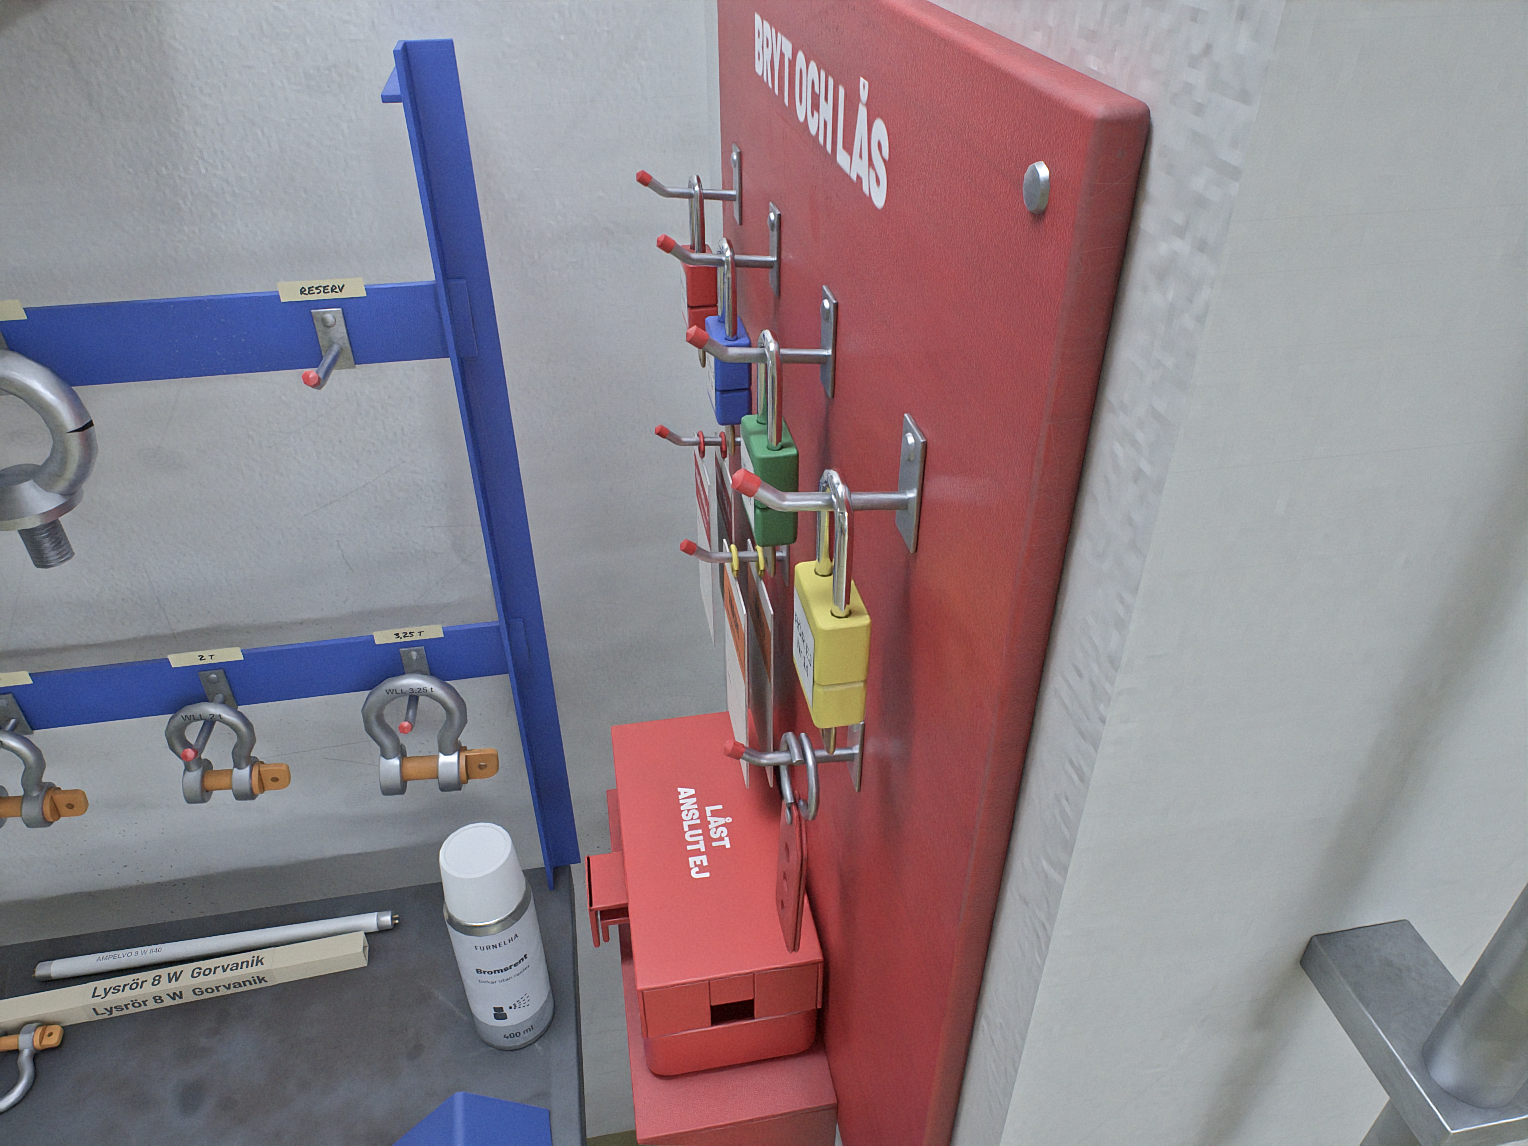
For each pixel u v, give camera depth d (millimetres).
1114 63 209
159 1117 809
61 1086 829
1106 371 226
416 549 932
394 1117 808
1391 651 248
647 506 949
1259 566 225
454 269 668
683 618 1028
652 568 988
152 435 831
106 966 903
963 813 316
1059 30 230
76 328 641
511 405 871
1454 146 178
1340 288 189
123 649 936
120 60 686
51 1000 866
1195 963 312
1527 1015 251
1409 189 181
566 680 1046
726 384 521
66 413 623
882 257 337
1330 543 225
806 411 479
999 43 245
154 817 1051
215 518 881
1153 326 205
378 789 1083
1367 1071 375
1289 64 165
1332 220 181
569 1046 854
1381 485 218
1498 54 170
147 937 939
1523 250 192
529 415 879
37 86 686
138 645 936
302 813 1083
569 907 963
